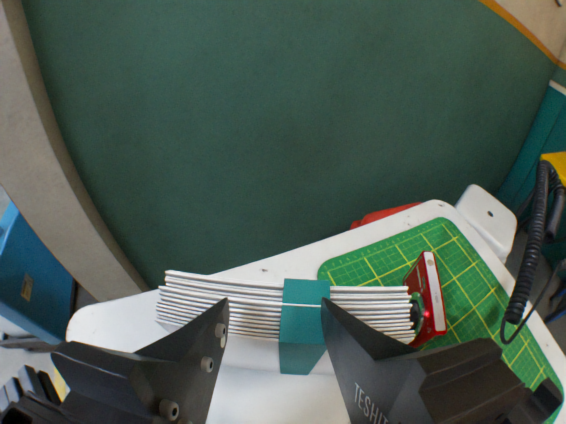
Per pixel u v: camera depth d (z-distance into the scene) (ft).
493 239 2.183
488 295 0.817
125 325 0.716
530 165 3.807
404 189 3.125
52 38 0.772
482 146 3.193
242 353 0.481
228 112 1.682
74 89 1.075
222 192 2.159
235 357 0.529
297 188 2.442
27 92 0.780
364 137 2.277
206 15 1.146
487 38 1.754
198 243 2.484
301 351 0.408
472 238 1.056
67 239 1.580
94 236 1.691
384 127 2.269
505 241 2.155
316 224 2.948
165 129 1.582
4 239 1.421
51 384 0.455
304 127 1.992
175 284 0.455
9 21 0.486
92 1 0.762
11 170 0.981
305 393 0.620
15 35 0.555
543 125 3.188
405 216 1.148
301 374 0.644
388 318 0.409
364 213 3.154
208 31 1.228
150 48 1.157
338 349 0.296
